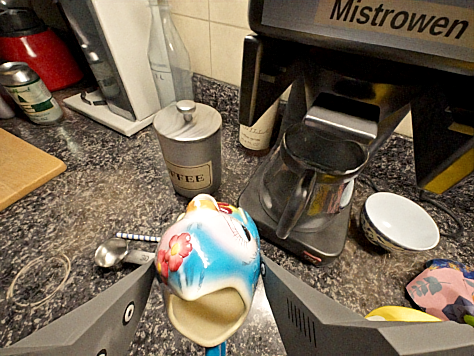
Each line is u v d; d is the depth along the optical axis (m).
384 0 0.094
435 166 0.133
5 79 0.393
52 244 0.290
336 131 0.121
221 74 0.460
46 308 0.239
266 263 0.106
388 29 0.099
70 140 0.446
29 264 0.271
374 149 0.297
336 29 0.109
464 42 0.090
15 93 0.411
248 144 0.416
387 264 0.297
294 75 0.249
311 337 0.069
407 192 0.395
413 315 0.137
